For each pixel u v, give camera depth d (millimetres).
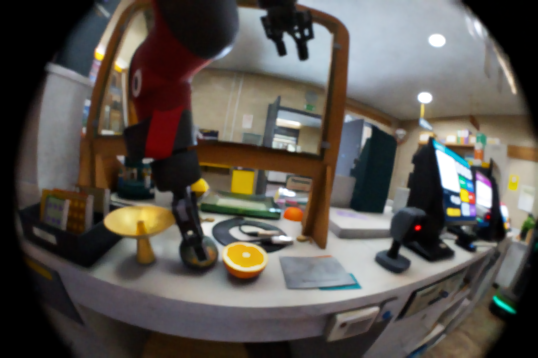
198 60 135
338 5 1188
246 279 274
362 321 257
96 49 277
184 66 138
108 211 281
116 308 189
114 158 497
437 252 393
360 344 401
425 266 351
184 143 210
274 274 300
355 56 2148
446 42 1019
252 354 856
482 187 517
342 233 501
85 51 235
